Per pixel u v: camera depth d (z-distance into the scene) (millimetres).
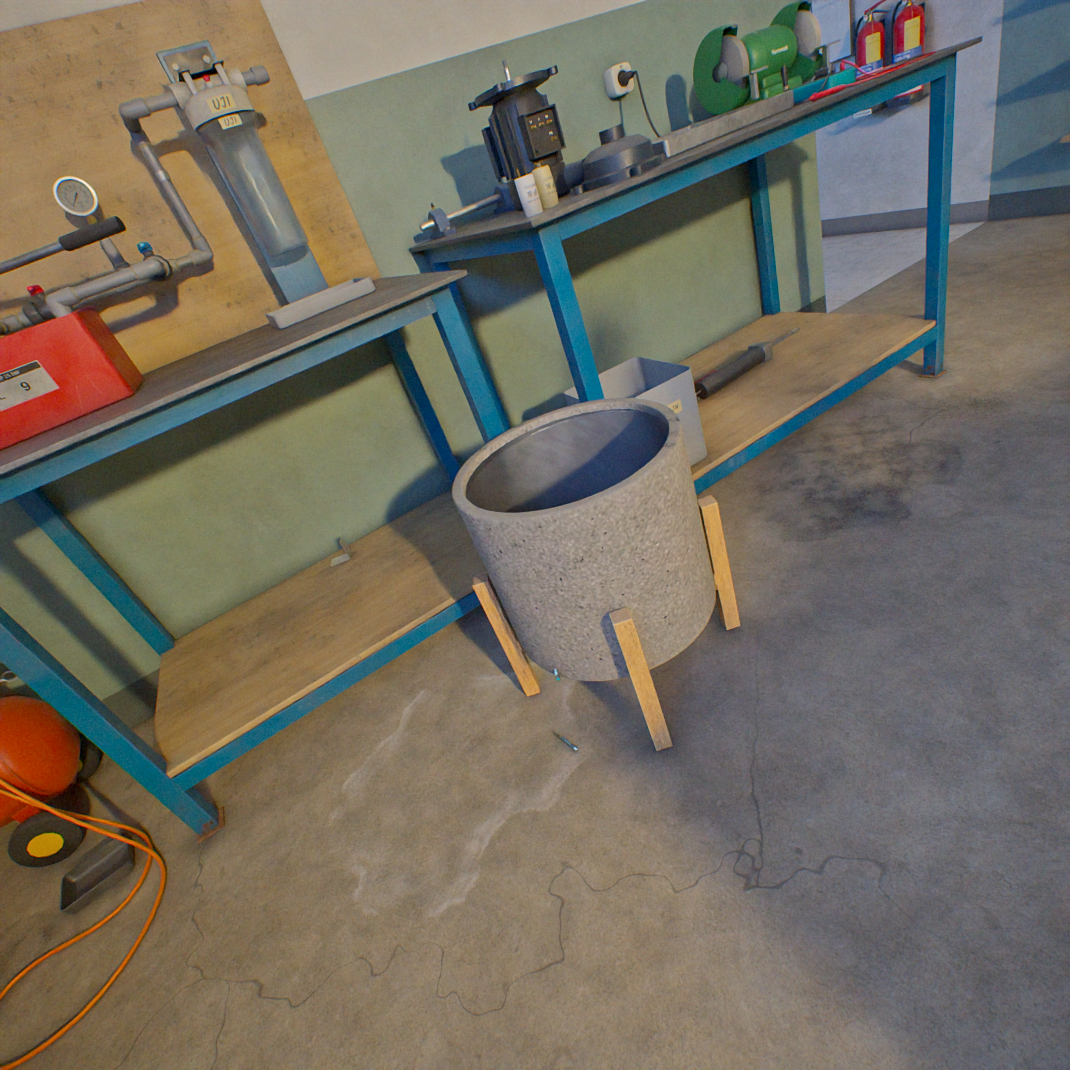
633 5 1626
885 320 1823
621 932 811
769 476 1630
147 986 962
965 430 1521
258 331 1329
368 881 994
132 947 1022
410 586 1398
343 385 1570
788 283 2258
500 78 1518
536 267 1732
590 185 1136
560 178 1251
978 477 1356
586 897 863
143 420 911
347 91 1365
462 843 998
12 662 928
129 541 1439
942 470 1417
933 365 1781
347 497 1673
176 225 1286
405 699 1341
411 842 1030
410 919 918
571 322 1114
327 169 1391
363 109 1391
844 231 3519
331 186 1406
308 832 1117
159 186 1251
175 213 1278
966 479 1363
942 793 829
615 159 1095
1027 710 887
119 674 1525
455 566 1409
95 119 1170
